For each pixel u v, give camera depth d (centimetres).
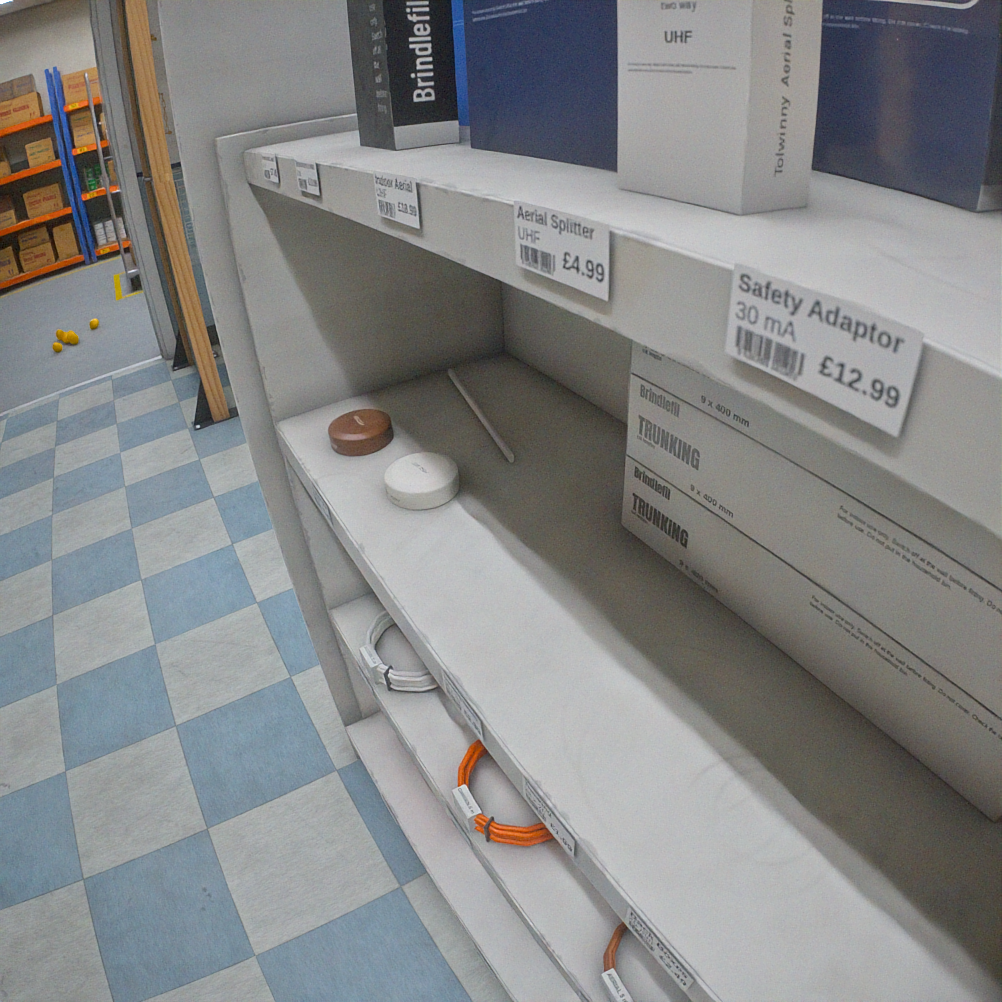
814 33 21.2
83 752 128.6
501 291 94.3
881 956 29.9
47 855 106.2
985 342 13.6
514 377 92.1
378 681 92.3
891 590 39.2
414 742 84.3
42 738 130.6
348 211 42.4
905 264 18.9
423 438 79.3
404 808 106.6
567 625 54.0
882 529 38.4
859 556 40.7
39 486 222.7
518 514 66.5
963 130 27.2
